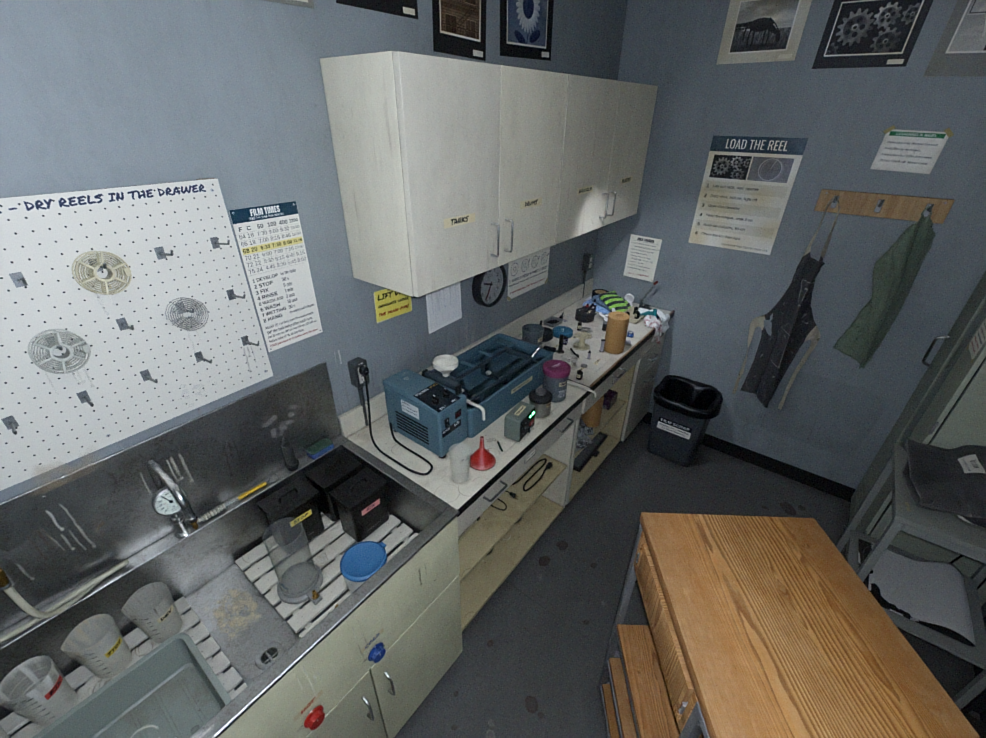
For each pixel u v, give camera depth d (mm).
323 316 1477
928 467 1598
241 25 1046
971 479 1461
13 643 1029
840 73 1948
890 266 2007
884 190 2009
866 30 1850
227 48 1038
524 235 1699
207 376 1218
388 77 1084
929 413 1877
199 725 1033
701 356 2834
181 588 1320
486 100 1314
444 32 1494
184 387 1180
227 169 1118
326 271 1432
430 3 1420
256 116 1131
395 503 1553
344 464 1548
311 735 1149
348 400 1682
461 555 1809
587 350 2353
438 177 1261
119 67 906
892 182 1983
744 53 2119
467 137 1301
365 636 1201
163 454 1207
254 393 1361
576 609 2046
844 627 1000
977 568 1880
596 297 2831
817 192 2157
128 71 919
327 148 1305
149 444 1171
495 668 1826
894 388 2276
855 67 1912
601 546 2345
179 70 983
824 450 2602
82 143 899
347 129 1247
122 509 1170
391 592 1233
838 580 1102
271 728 1016
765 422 2749
